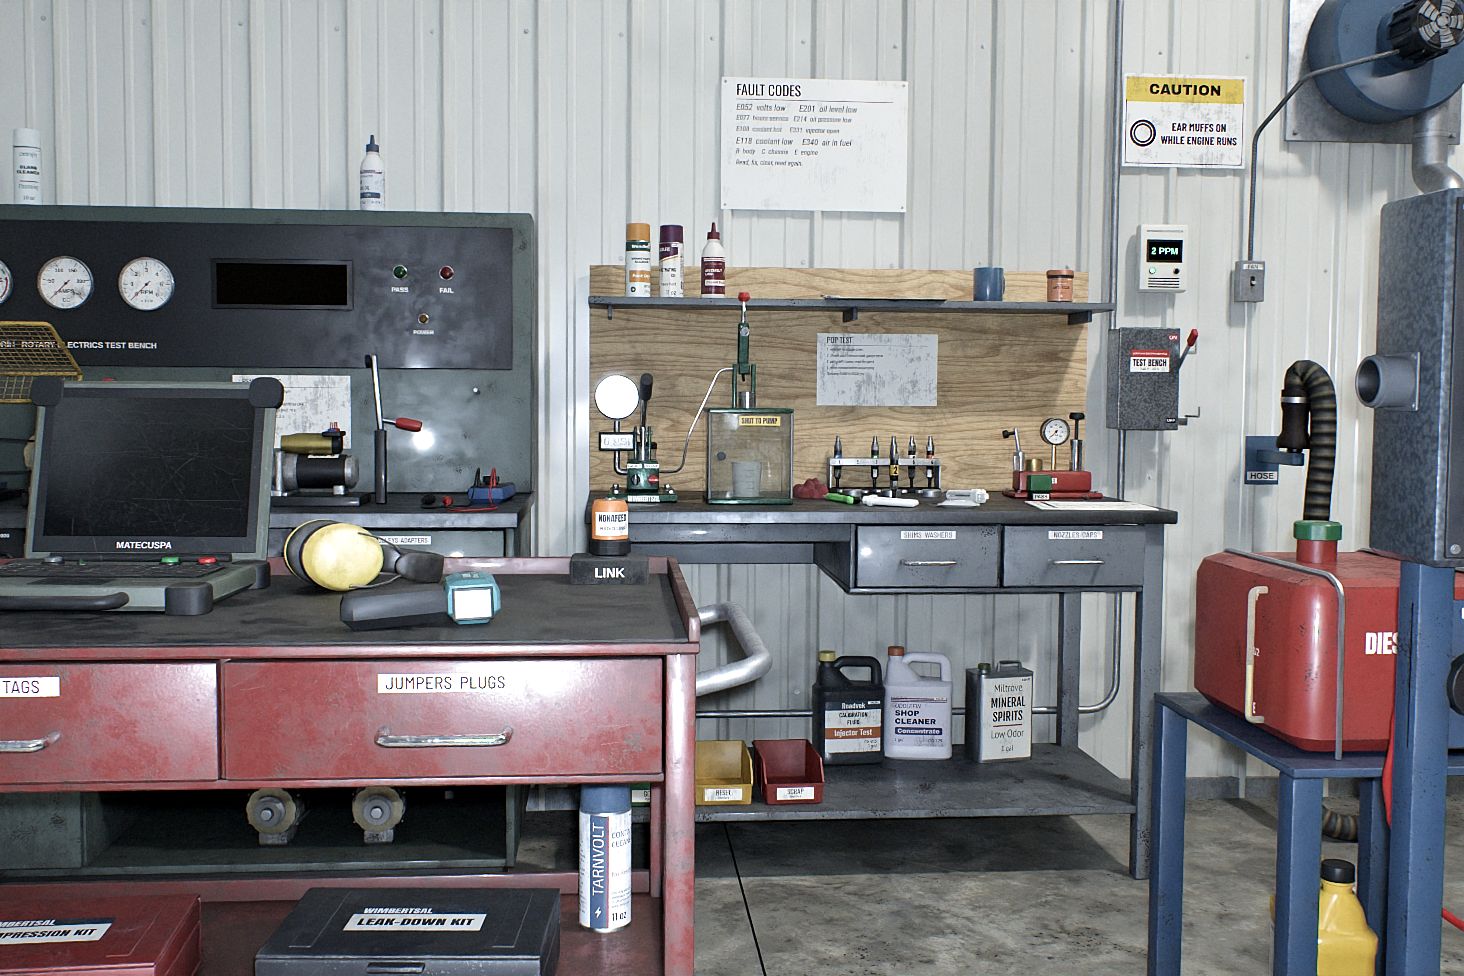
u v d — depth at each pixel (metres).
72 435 1.803
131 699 1.377
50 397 1.811
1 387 3.317
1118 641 4.107
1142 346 3.975
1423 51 3.785
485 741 1.367
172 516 1.787
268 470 1.802
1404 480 1.512
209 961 1.703
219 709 1.392
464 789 3.863
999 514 3.363
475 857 3.301
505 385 3.781
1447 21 3.762
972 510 3.380
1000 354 4.027
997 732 3.870
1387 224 1.546
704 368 3.959
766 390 3.977
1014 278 4.018
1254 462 4.126
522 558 1.911
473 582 1.485
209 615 1.541
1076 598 4.031
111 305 3.679
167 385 1.818
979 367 4.024
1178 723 2.199
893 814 3.425
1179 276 4.040
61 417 1.807
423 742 1.362
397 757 1.402
